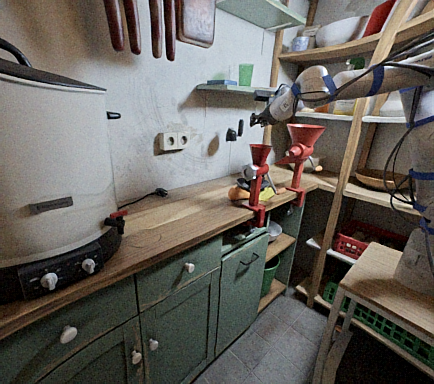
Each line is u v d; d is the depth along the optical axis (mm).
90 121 503
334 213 1354
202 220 869
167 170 1124
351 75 612
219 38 1107
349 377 1006
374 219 1533
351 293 824
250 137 1495
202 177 1301
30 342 533
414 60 613
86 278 563
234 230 1157
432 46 1254
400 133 1349
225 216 910
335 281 1699
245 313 1281
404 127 1334
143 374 830
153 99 971
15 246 464
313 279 1550
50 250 496
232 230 1156
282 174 1522
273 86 1450
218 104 1226
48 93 420
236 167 1487
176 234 769
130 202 992
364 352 1103
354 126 1182
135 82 900
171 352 919
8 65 410
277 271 1713
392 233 1445
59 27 718
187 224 836
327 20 1490
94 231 565
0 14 665
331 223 1380
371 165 1477
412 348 1326
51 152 445
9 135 404
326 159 1670
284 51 1477
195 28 735
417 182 785
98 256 560
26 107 405
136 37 630
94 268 562
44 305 492
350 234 1613
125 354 740
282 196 1146
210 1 745
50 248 494
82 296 545
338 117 1226
